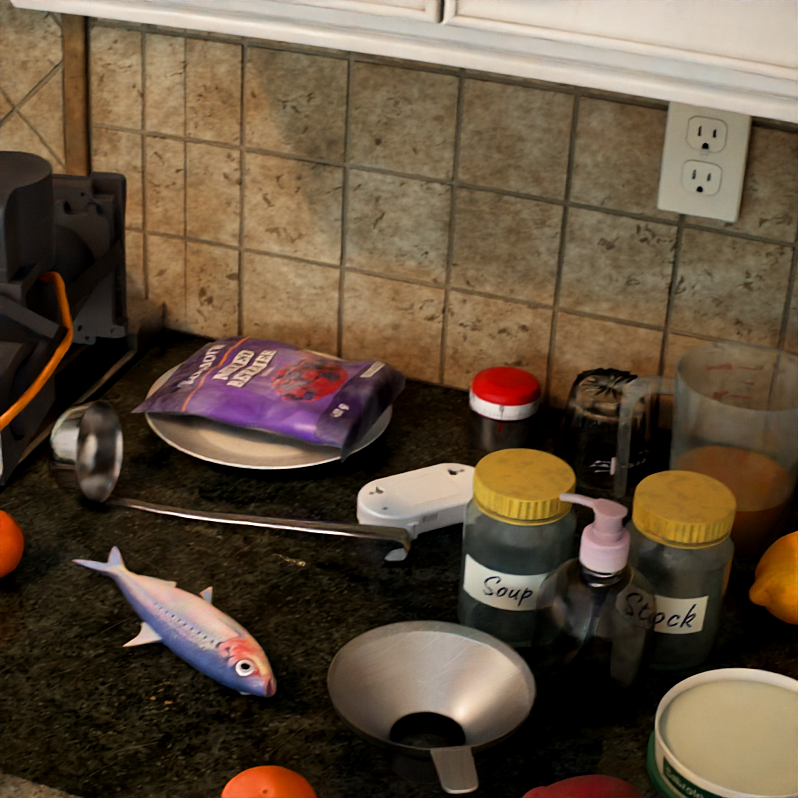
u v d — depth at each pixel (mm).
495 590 1193
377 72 1445
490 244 1484
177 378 1497
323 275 1554
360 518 1346
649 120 1385
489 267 1494
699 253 1424
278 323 1593
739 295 1429
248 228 1557
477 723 1099
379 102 1458
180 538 1323
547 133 1420
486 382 1453
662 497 1171
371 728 1080
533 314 1502
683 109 1352
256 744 1109
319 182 1511
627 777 1098
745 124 1341
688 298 1446
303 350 1520
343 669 1099
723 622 1260
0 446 789
